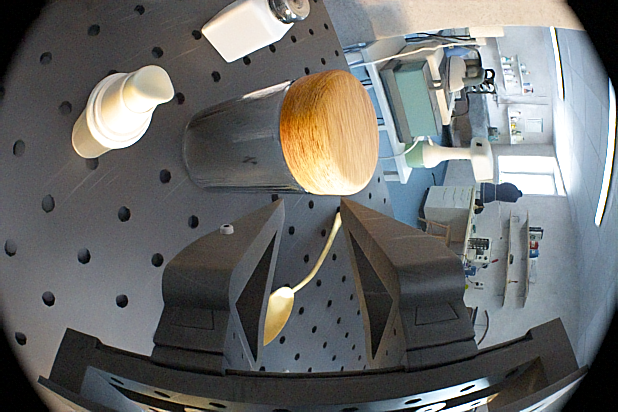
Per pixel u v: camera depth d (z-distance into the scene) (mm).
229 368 66
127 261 215
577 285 2260
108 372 54
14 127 125
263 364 343
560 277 2502
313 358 429
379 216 112
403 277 71
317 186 190
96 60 177
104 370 54
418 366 58
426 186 4127
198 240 92
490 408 68
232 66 296
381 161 2797
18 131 129
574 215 2809
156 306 235
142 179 226
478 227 3794
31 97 134
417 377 56
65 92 160
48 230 157
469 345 60
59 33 140
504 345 60
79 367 53
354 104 188
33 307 138
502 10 557
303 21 389
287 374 62
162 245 243
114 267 204
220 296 71
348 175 184
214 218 289
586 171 2234
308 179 186
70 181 173
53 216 161
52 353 144
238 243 91
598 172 1805
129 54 202
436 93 877
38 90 138
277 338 364
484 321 2707
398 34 794
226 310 72
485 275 3161
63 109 169
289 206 378
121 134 128
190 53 253
